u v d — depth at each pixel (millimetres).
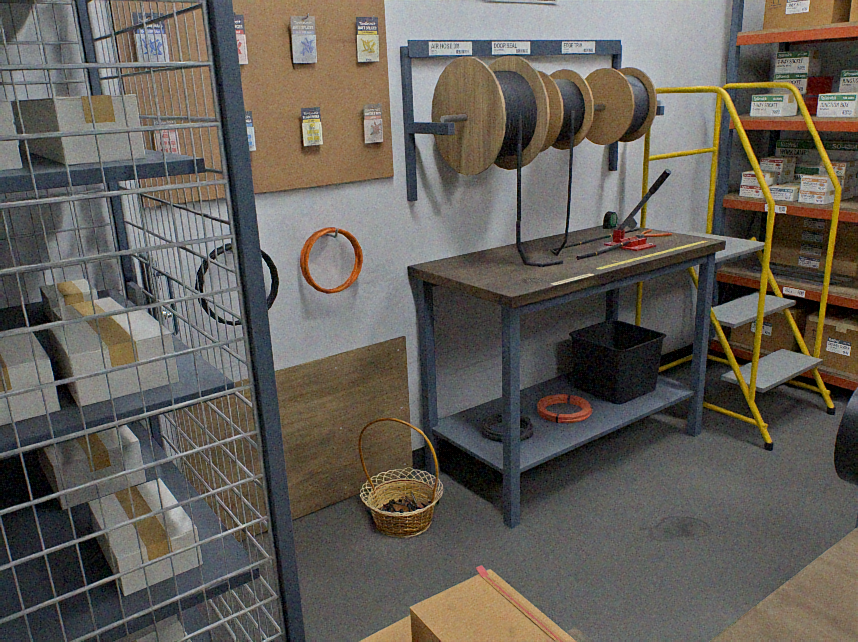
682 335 4030
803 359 3391
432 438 2983
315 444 2723
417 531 2628
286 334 2561
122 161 1246
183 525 1503
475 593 1437
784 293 3623
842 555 128
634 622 2166
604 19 3126
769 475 2921
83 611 1396
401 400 2922
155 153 1392
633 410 3043
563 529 2628
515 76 2499
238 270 1311
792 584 122
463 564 2461
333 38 2387
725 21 3620
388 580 2397
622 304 3650
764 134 4045
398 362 2868
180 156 1297
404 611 2253
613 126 2871
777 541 2509
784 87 3267
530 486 2917
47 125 1300
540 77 2460
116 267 2171
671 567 2400
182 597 1395
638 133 2949
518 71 2527
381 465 2938
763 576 2339
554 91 2570
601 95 2887
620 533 2591
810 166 3733
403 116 2631
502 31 2818
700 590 2288
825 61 3705
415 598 2308
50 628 1355
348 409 2777
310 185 2459
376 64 2502
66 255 2082
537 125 2508
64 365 1340
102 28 2005
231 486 1403
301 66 2344
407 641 1476
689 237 3072
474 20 2729
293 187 2424
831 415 3402
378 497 2763
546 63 2988
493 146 2419
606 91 2863
